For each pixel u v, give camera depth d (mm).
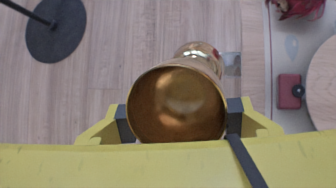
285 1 428
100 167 115
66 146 129
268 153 111
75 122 1414
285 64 470
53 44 1486
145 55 1365
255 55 485
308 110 411
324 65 411
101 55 1421
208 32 1306
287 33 474
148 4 1394
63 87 1454
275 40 479
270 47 479
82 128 1401
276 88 461
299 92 417
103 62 1414
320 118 404
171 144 124
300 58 464
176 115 184
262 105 472
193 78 179
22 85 1525
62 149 126
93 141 141
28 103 1501
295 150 109
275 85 470
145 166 113
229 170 106
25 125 1491
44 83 1487
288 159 106
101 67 1413
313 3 399
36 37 1523
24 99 1511
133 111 160
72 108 1427
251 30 491
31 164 118
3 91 1559
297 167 102
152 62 1353
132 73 1370
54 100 1459
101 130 151
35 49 1515
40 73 1502
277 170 102
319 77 411
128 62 1382
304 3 394
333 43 410
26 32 1550
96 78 1413
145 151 120
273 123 139
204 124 174
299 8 418
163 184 104
